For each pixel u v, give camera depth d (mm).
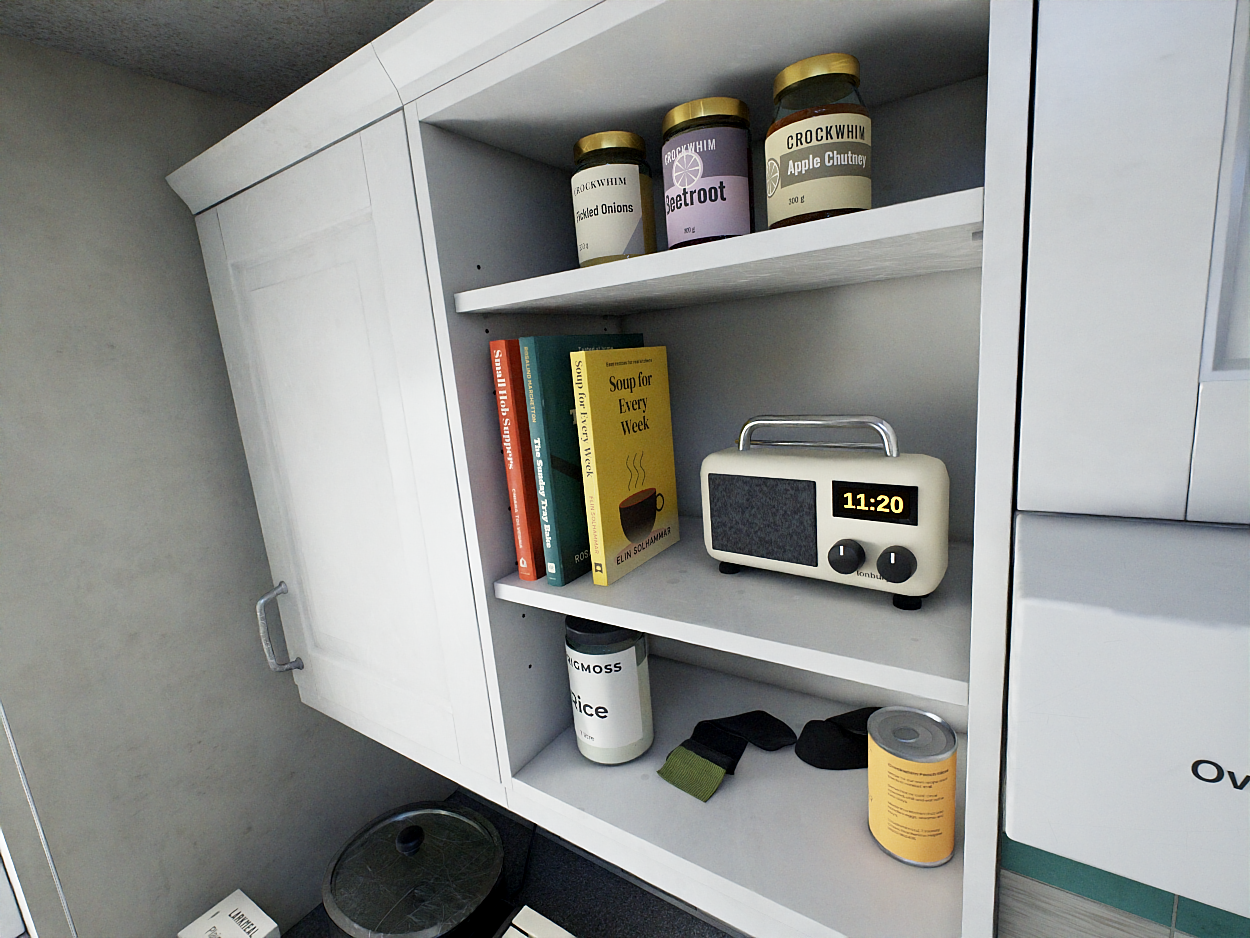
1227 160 254
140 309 805
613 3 395
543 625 685
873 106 577
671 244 520
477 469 592
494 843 919
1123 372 287
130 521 804
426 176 529
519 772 656
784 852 523
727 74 483
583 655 629
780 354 684
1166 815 215
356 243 614
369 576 733
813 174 427
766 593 528
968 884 384
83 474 762
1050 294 296
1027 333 305
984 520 334
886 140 580
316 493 765
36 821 712
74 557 757
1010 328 309
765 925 493
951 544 608
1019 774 241
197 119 853
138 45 732
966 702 372
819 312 649
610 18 398
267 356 762
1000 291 308
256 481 855
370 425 663
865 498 466
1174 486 285
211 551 887
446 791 1282
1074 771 229
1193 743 206
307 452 756
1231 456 272
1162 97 260
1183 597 216
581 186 540
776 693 762
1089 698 221
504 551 628
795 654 433
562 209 687
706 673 824
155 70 791
